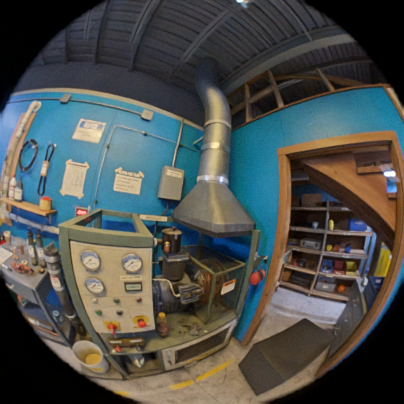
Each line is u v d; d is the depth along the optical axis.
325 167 0.653
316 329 0.321
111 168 0.901
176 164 1.272
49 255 0.284
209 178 0.877
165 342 0.372
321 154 0.654
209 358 0.490
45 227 0.448
